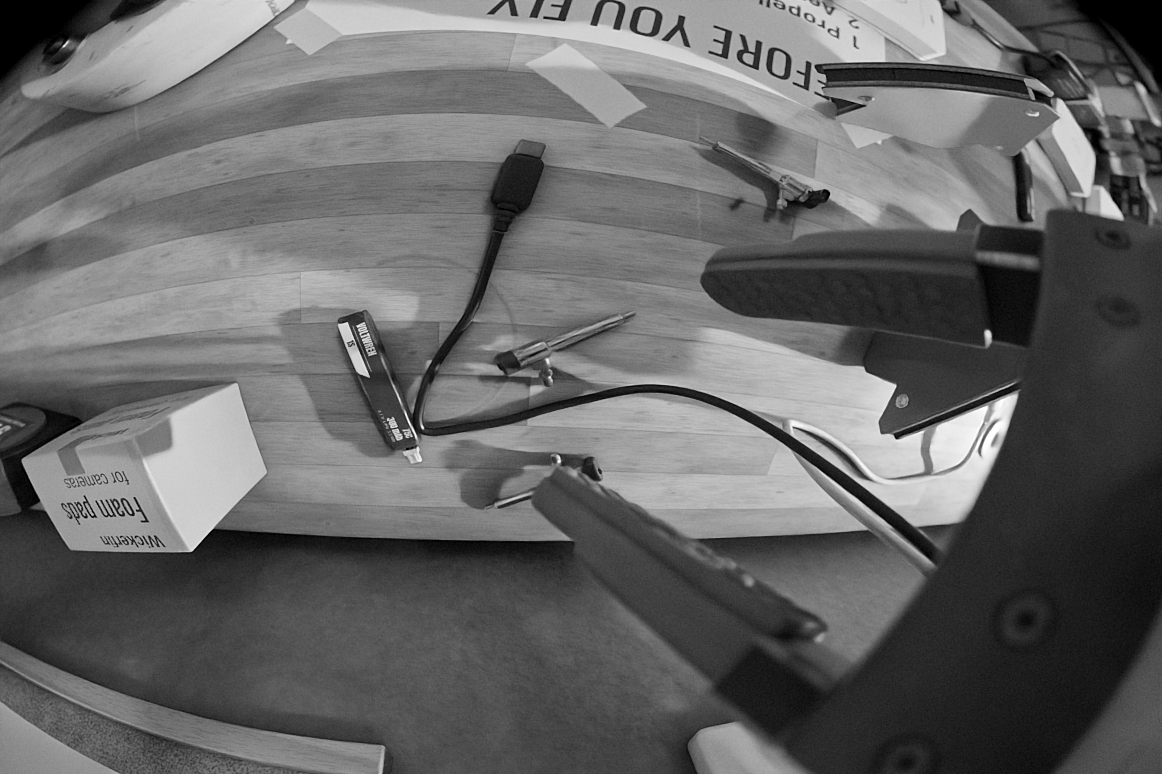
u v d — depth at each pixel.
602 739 0.112
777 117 0.102
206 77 0.055
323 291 0.118
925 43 0.060
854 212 0.125
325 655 0.126
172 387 0.121
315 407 0.138
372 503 0.163
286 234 0.104
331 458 0.150
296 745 0.081
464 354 0.138
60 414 0.105
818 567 0.210
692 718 0.121
